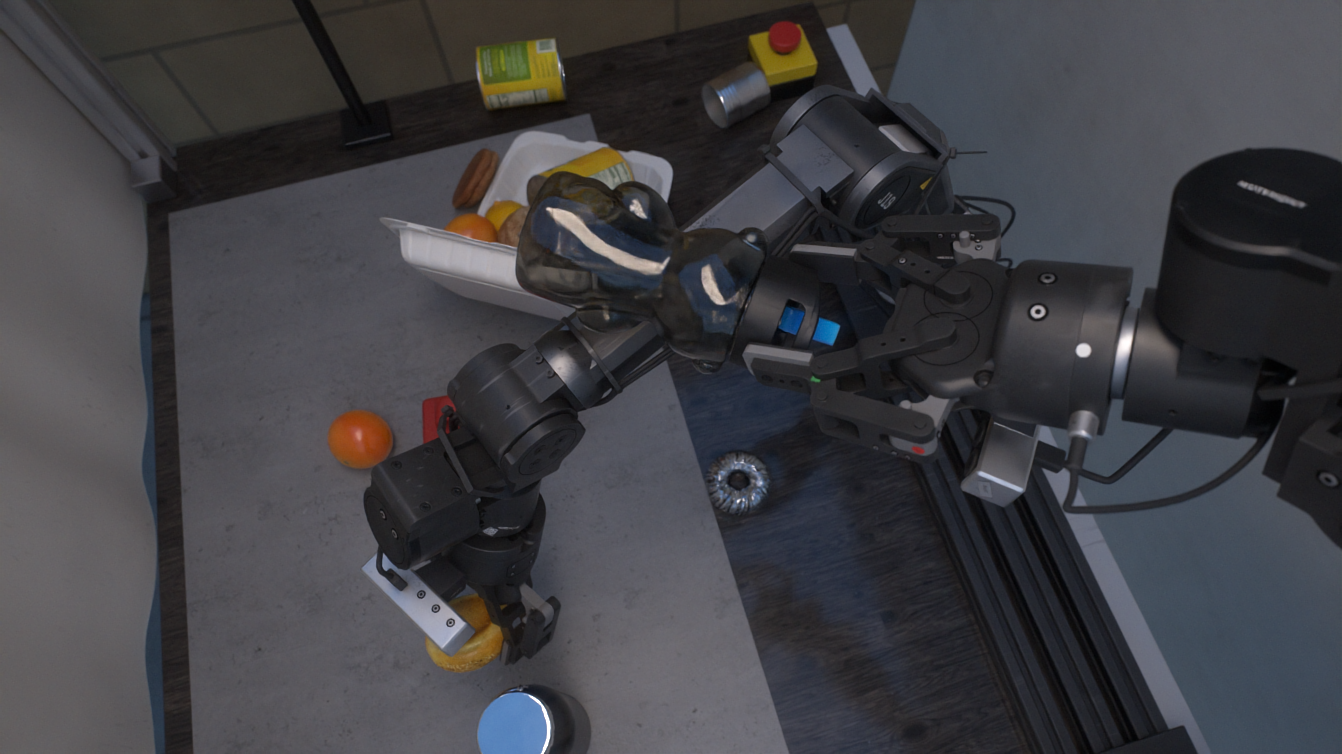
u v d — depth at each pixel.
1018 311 0.356
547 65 1.025
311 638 0.823
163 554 0.861
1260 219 0.283
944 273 0.403
